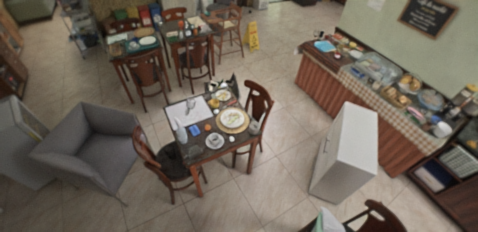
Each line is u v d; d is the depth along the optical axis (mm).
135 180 2159
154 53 2285
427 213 2064
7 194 1919
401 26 2249
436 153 1934
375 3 2404
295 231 1922
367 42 2710
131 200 2014
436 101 1949
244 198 2119
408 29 2195
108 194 1678
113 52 2357
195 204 2045
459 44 1830
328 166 1782
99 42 3602
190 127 1680
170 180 1740
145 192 2083
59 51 3732
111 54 2285
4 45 2657
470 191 1739
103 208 1934
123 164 1823
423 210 2085
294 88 3311
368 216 1365
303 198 2146
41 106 2762
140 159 2329
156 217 1929
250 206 2067
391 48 2452
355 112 1965
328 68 2577
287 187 2221
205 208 2025
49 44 3898
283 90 3261
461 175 1727
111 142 1886
